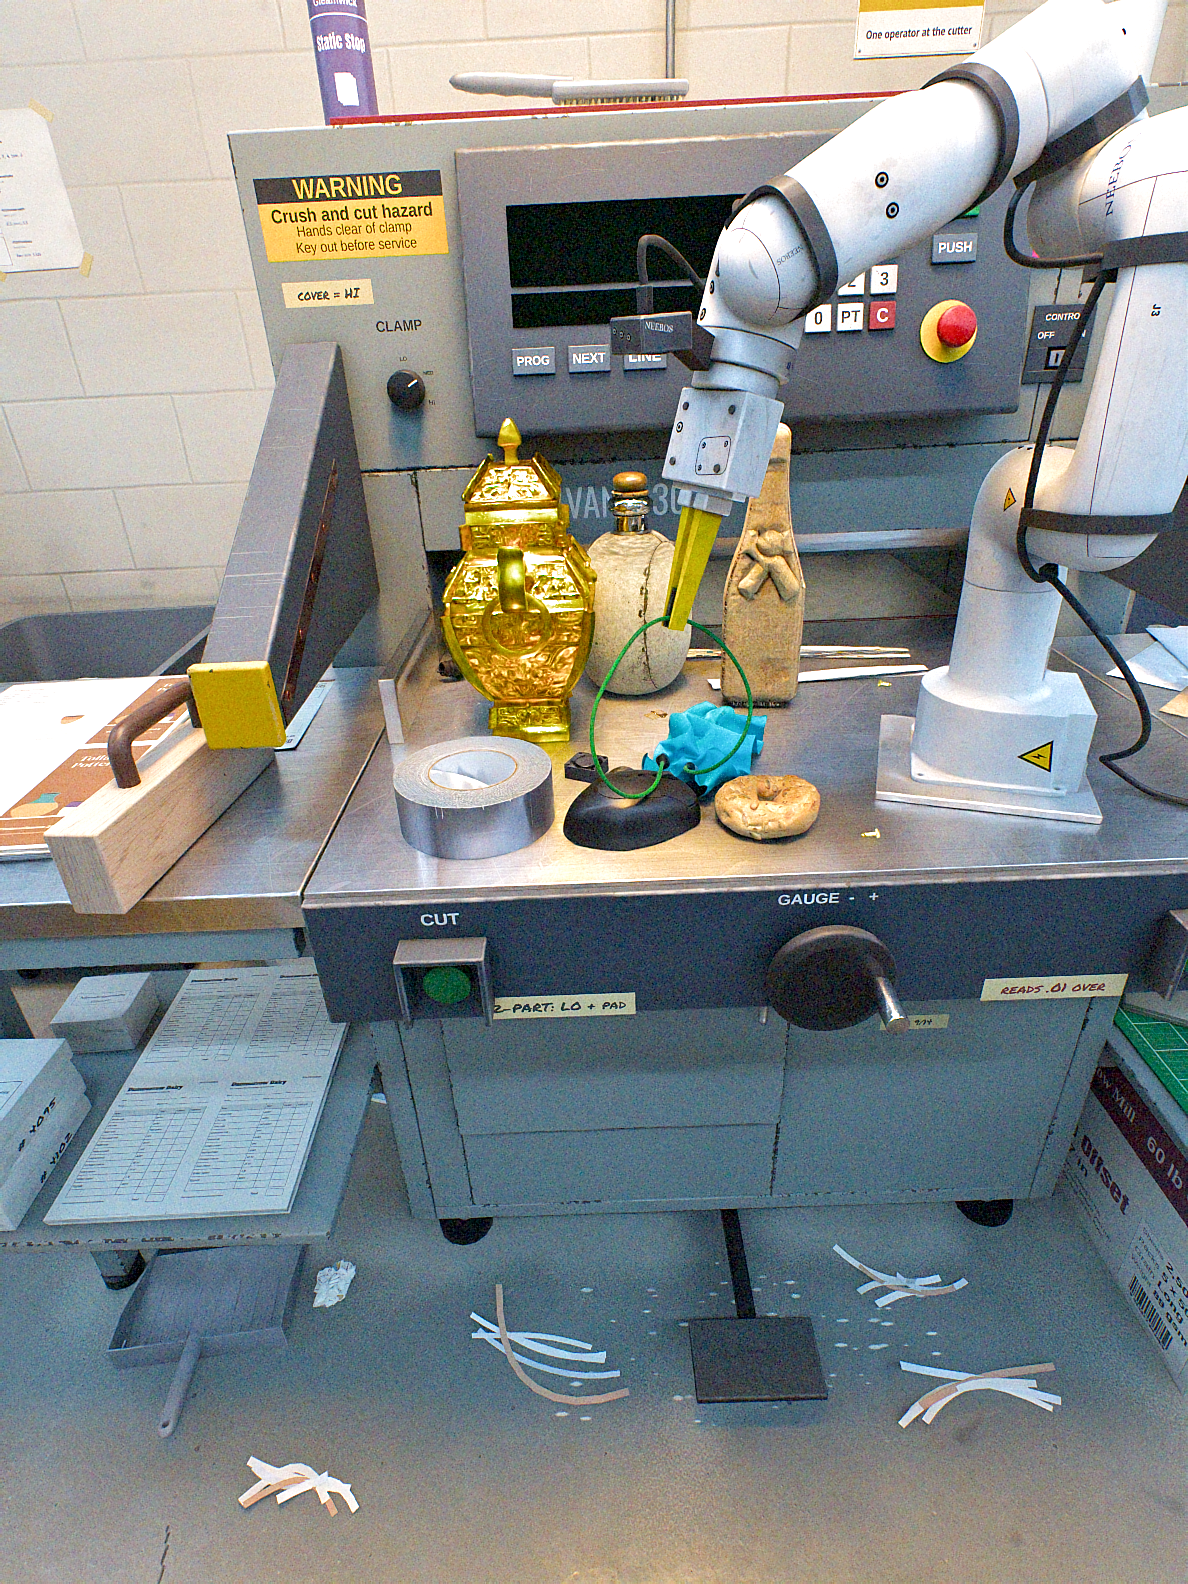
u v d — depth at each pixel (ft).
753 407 1.964
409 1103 3.884
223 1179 3.265
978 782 2.482
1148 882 2.161
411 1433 3.708
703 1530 3.363
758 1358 3.663
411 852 2.360
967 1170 4.141
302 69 5.571
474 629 2.687
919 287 2.899
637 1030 3.600
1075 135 1.797
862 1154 4.078
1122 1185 4.069
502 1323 4.075
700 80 5.616
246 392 6.489
